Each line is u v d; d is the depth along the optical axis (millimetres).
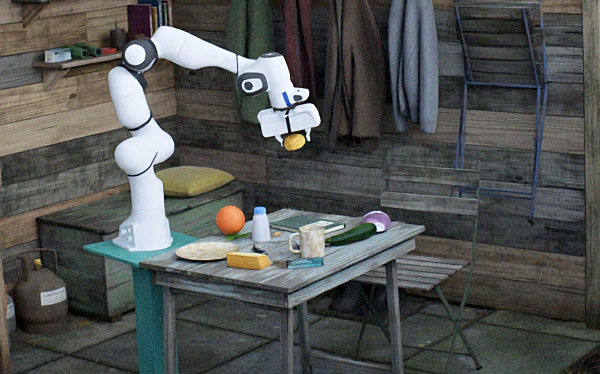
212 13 6739
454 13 5723
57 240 6162
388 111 6143
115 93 4728
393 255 4612
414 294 6149
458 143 5797
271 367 5395
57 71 6193
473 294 5949
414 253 6127
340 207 6363
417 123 5880
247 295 4233
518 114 5728
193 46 4711
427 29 5816
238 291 4253
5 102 6091
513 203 5779
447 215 5997
